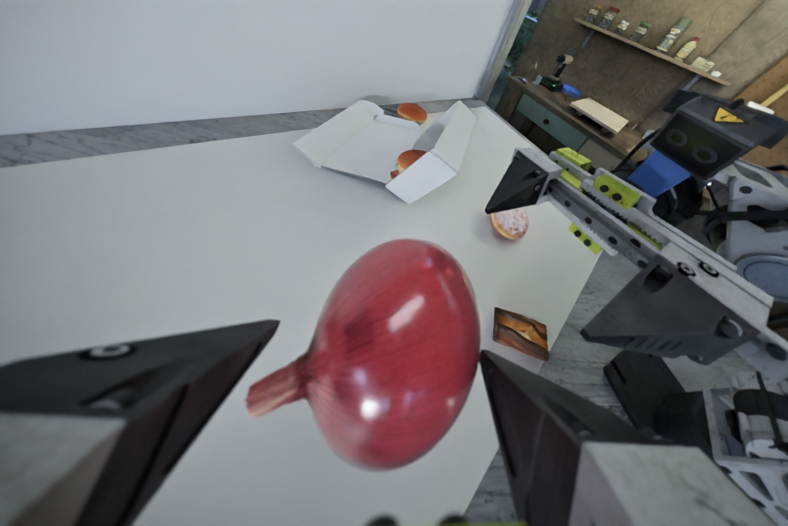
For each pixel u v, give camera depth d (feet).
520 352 1.036
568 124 4.327
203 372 0.167
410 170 1.252
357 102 1.857
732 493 0.174
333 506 0.617
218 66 1.289
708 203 3.304
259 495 0.594
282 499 0.600
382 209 1.349
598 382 1.053
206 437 0.629
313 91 1.712
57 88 1.004
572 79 5.930
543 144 6.964
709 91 4.241
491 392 0.302
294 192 1.245
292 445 0.665
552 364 1.045
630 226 0.515
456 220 1.471
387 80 2.064
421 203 1.479
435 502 0.674
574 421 0.220
